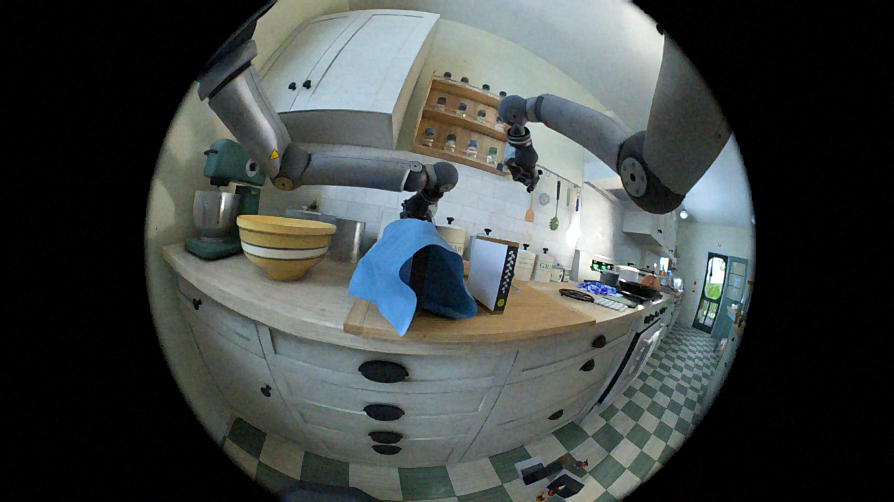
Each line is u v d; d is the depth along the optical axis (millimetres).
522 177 471
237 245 328
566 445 516
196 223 167
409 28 410
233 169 270
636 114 933
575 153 1059
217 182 223
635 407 577
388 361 309
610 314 462
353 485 228
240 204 376
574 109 199
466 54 781
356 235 620
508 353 377
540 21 507
